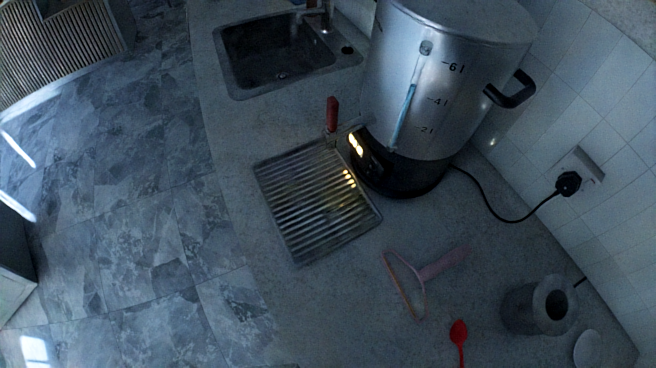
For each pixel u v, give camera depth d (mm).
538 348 327
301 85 736
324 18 880
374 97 399
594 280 408
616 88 325
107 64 1876
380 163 454
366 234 483
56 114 1393
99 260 882
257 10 1001
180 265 1025
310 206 492
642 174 304
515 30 268
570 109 413
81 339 525
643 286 289
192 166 1414
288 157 559
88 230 963
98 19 1546
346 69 807
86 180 1154
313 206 493
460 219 523
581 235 436
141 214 1140
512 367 306
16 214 712
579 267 446
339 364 314
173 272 990
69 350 428
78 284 732
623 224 343
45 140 1211
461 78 293
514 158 564
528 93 295
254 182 507
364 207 506
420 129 372
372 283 419
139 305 816
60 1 1341
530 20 305
